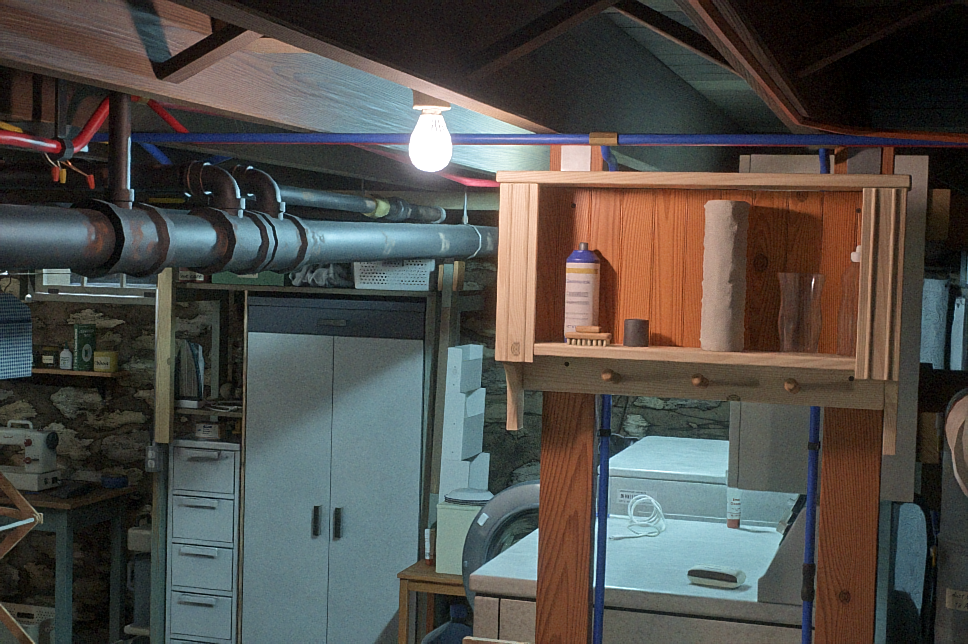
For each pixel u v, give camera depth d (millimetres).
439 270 5356
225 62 2081
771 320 2214
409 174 4070
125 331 6657
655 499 3478
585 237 2296
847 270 2178
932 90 3514
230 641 5870
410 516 5585
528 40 1751
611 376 2215
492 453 6151
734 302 2155
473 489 5151
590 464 2319
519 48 1763
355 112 2564
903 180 2043
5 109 2268
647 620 2553
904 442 2495
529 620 2618
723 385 2229
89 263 2085
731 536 3081
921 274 2475
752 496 3410
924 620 3786
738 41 1211
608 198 2282
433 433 5557
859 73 3234
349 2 1424
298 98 2328
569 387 2303
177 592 5929
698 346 2250
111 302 6770
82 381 6738
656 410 5936
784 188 2164
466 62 1775
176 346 6568
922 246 2473
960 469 1424
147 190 2588
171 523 5929
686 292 2252
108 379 6694
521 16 2028
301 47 1419
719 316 2158
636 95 2860
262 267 2609
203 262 2418
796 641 2476
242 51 2131
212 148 2934
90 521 6318
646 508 3487
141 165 2576
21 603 6868
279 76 2256
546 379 2314
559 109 2262
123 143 2182
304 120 2354
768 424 2563
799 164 2529
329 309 5651
